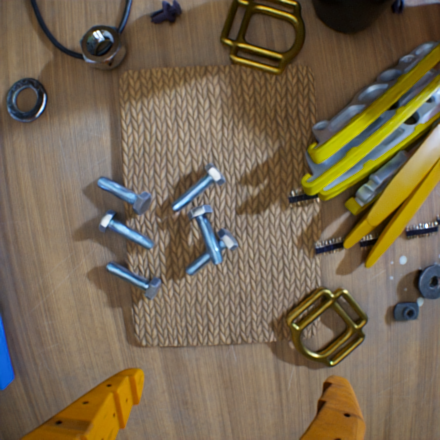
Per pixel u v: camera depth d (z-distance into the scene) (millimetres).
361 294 232
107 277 226
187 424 238
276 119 215
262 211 221
